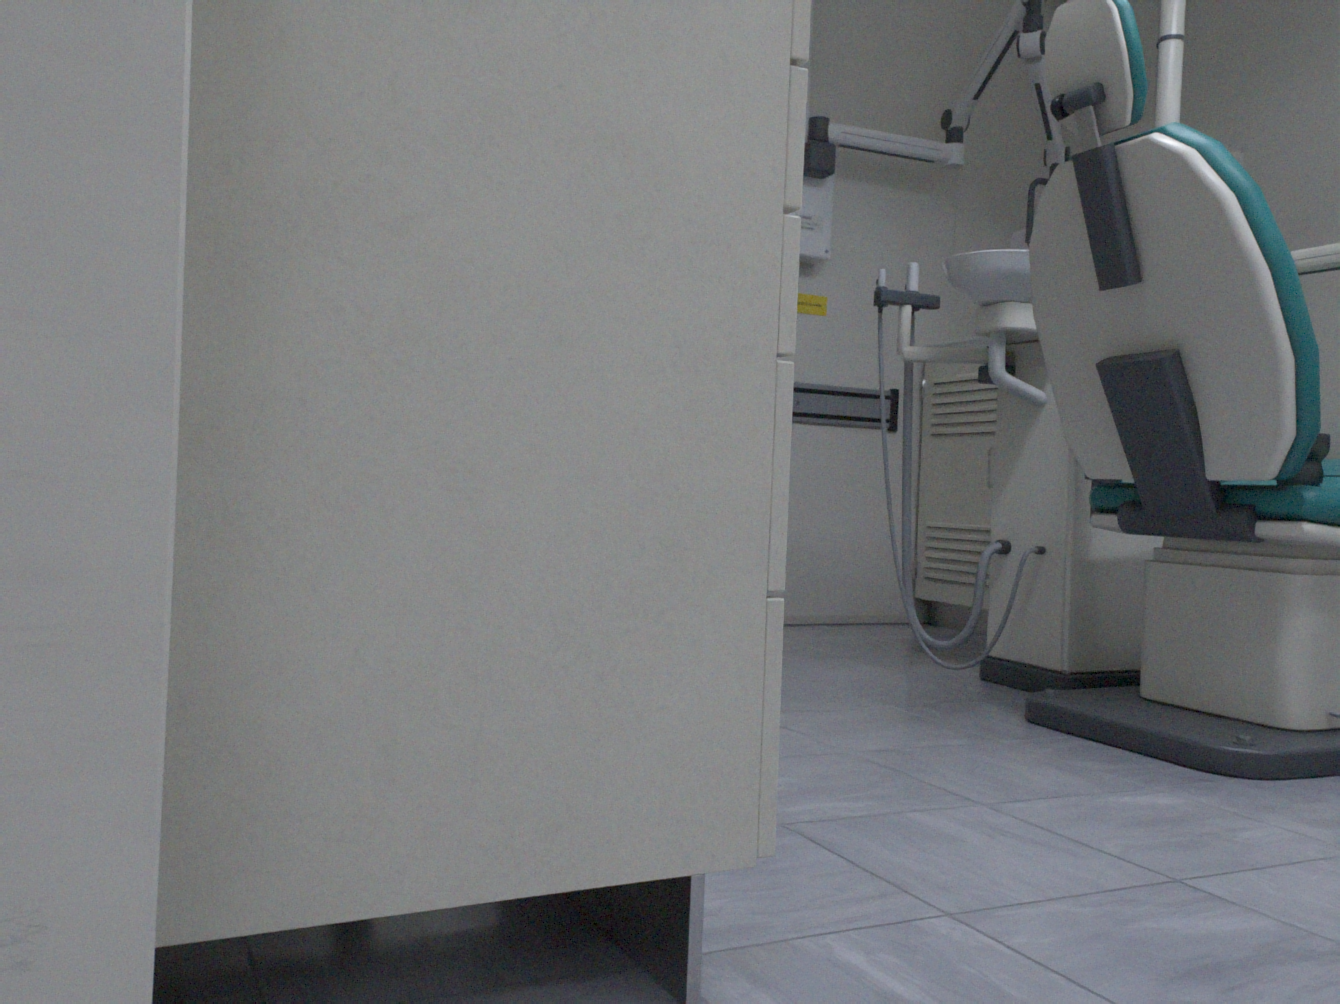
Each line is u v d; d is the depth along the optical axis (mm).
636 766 860
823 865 1238
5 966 596
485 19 797
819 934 1046
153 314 619
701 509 880
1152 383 1904
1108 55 1819
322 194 751
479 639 804
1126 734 1900
